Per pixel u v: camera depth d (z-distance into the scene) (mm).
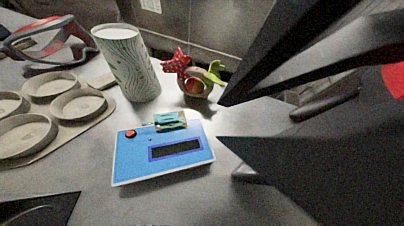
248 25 891
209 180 153
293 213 143
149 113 202
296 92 1249
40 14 2225
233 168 166
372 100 74
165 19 1080
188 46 1213
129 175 123
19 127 158
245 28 913
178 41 1211
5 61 232
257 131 207
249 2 788
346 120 77
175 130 159
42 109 179
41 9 2356
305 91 1123
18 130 156
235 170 152
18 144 146
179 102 225
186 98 233
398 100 60
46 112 177
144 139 147
